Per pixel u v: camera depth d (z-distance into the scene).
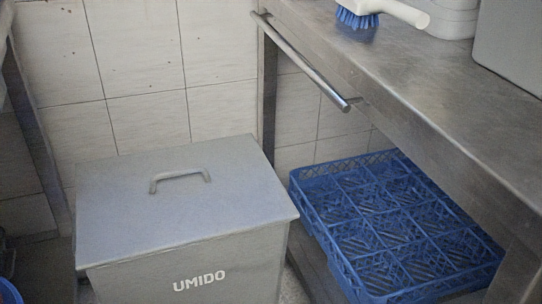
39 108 1.069
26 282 1.100
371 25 0.738
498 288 0.483
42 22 0.961
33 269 1.133
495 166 0.431
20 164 1.133
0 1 0.834
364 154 1.422
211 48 1.122
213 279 0.900
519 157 0.443
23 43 0.973
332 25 0.749
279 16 0.872
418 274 1.133
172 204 0.877
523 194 0.397
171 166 0.978
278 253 0.923
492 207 0.429
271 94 1.183
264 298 1.008
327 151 1.464
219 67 1.159
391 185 1.358
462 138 0.470
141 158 1.002
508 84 0.575
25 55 0.989
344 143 1.469
